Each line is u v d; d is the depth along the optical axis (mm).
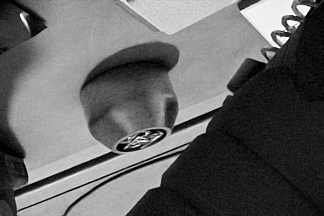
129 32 446
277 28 497
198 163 62
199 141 64
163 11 378
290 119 61
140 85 480
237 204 59
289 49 66
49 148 587
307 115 61
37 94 485
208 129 69
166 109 486
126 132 479
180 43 484
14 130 529
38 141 565
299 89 62
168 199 61
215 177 60
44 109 512
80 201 748
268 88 63
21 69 444
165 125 488
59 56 445
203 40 492
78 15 407
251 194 59
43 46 426
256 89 63
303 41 63
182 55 503
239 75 337
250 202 59
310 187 60
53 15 398
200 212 60
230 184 60
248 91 64
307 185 60
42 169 635
